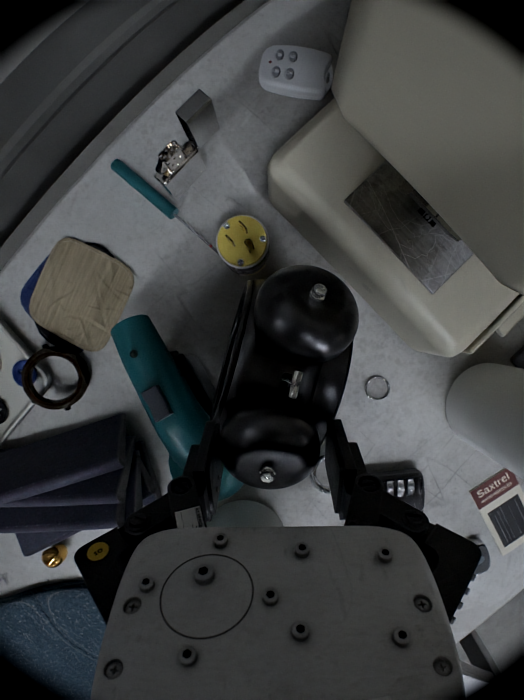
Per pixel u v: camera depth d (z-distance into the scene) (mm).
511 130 67
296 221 251
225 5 292
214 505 162
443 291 211
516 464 202
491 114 68
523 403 202
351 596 91
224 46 275
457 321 213
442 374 293
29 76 199
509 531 302
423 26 62
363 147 206
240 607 89
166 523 137
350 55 89
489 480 298
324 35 271
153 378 231
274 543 110
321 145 207
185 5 242
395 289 215
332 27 270
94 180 290
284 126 280
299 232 269
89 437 287
